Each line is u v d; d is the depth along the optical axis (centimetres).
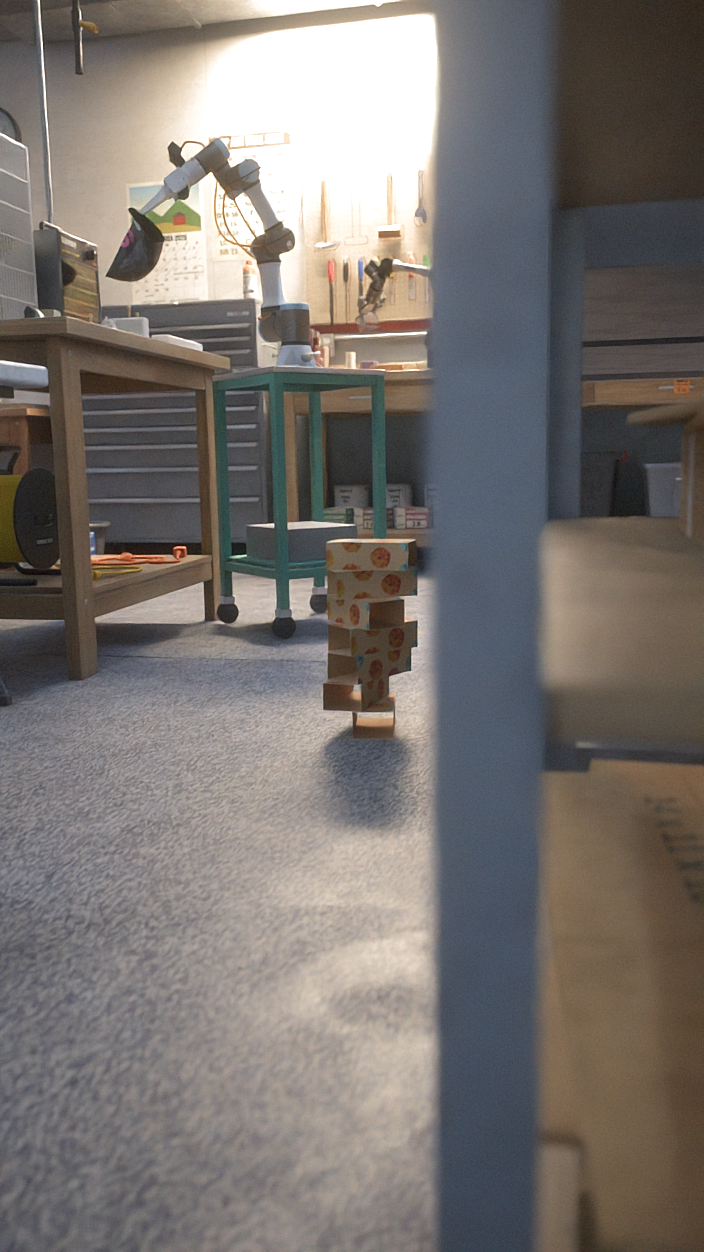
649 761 121.9
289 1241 70.5
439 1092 34.6
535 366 30.0
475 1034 33.9
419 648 286.6
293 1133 81.8
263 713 216.9
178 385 308.9
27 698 234.9
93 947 113.8
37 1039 95.9
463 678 32.0
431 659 32.2
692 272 127.4
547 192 29.2
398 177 500.0
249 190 303.4
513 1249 34.9
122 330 288.9
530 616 31.3
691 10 59.3
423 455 522.0
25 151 283.7
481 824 32.7
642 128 80.9
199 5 483.6
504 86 29.0
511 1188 34.6
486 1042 33.9
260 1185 76.0
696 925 67.6
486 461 30.8
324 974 106.9
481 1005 33.7
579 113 77.0
